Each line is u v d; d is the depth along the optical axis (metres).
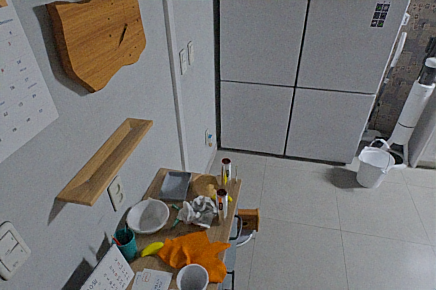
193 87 1.834
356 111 2.293
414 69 2.665
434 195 2.364
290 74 2.221
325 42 2.032
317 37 2.023
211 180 1.273
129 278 0.969
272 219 2.165
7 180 0.607
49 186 0.726
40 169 0.691
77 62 0.712
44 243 0.733
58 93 0.717
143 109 1.185
